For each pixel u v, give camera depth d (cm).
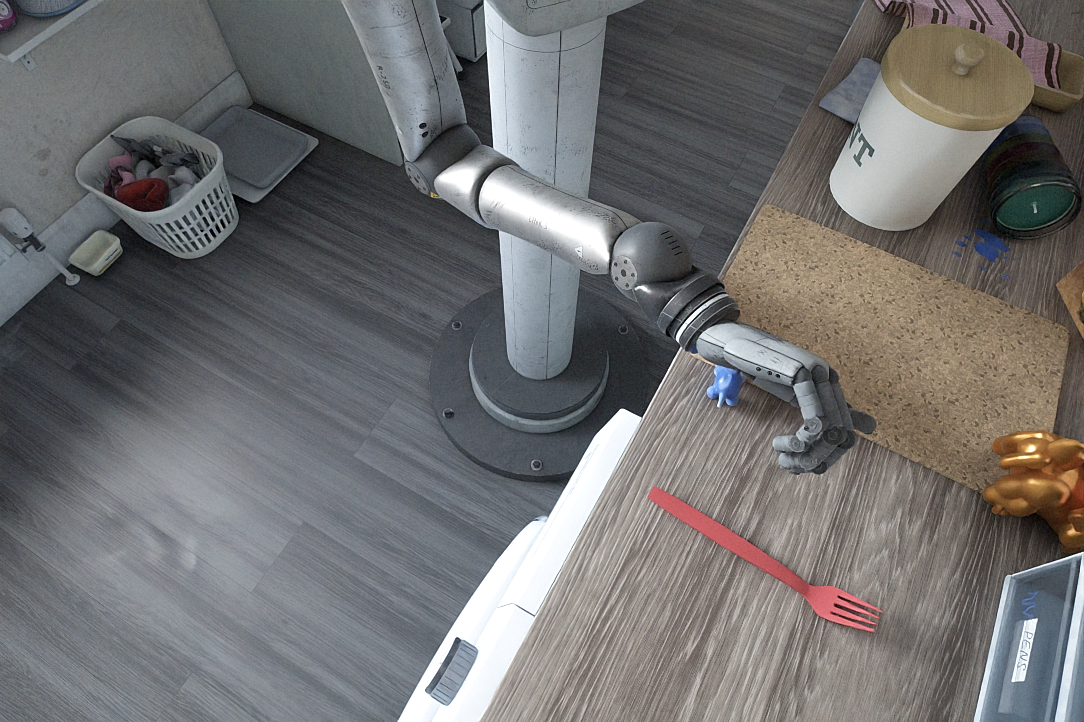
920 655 51.6
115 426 157.3
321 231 187.2
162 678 131.0
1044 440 52.4
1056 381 63.4
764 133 209.7
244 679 131.3
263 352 167.8
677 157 203.7
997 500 55.6
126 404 160.1
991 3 94.0
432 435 157.6
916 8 87.9
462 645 60.8
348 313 174.0
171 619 136.5
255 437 156.6
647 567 54.7
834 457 50.8
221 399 161.2
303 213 190.4
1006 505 55.3
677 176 199.8
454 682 58.4
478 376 149.5
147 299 175.1
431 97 67.7
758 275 69.0
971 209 74.6
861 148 68.2
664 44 230.6
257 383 163.5
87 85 164.2
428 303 175.9
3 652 132.6
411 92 66.3
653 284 55.9
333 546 144.5
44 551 142.6
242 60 197.5
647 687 50.3
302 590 139.9
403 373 165.6
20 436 155.6
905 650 51.8
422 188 78.1
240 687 130.6
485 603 73.7
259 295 176.3
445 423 154.0
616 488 57.9
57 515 146.6
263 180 187.6
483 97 215.5
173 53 181.4
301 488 150.7
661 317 55.9
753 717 49.4
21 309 173.0
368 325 172.3
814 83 222.0
